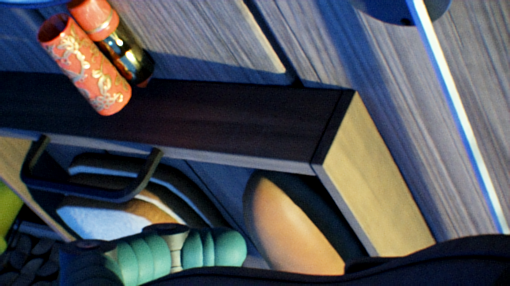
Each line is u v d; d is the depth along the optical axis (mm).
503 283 115
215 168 550
